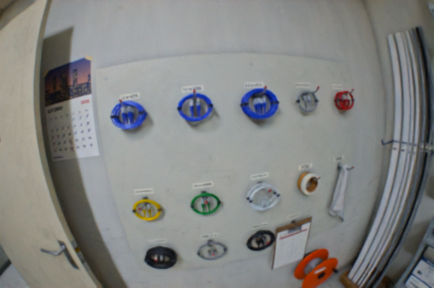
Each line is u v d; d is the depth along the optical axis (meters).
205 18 0.659
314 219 0.847
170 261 0.684
